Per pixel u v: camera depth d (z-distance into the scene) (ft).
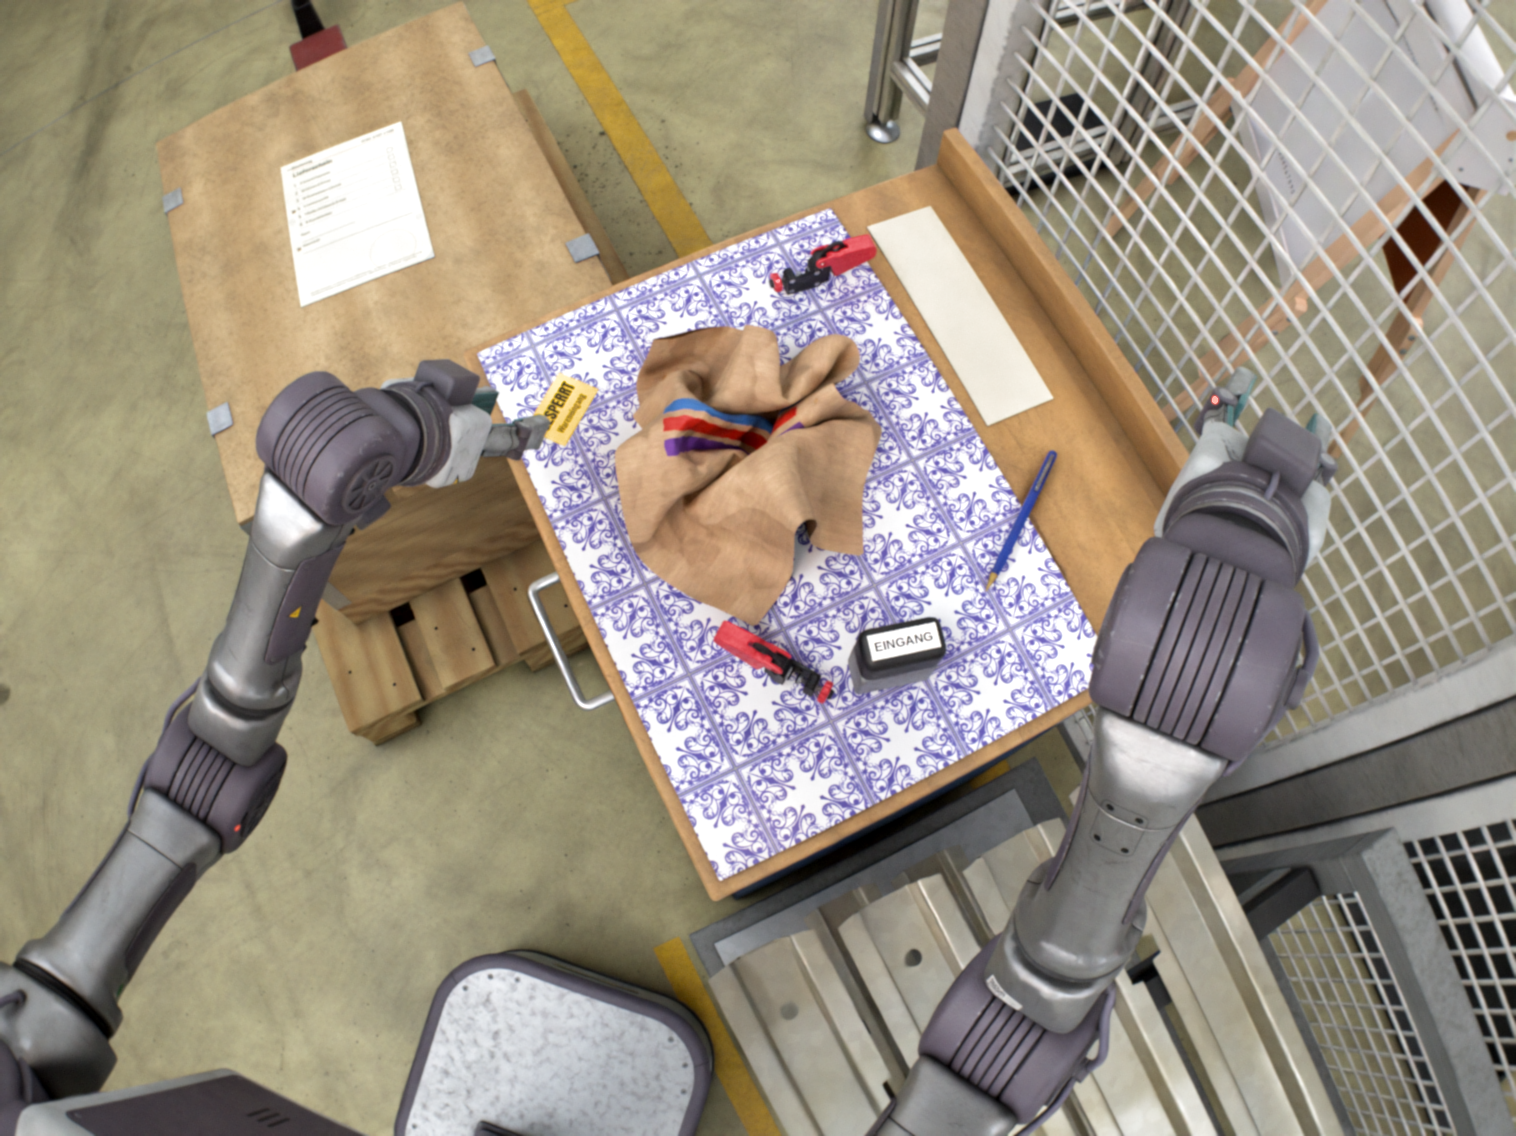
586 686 6.189
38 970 1.749
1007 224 3.005
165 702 6.130
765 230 3.142
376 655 5.760
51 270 7.294
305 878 5.790
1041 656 2.697
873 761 2.612
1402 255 4.996
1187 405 6.167
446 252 4.704
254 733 2.234
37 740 6.023
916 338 3.004
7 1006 1.649
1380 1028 3.384
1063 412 2.941
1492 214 7.545
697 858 2.545
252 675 2.163
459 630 5.810
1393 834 2.525
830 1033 2.752
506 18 8.034
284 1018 5.503
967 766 2.616
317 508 1.886
